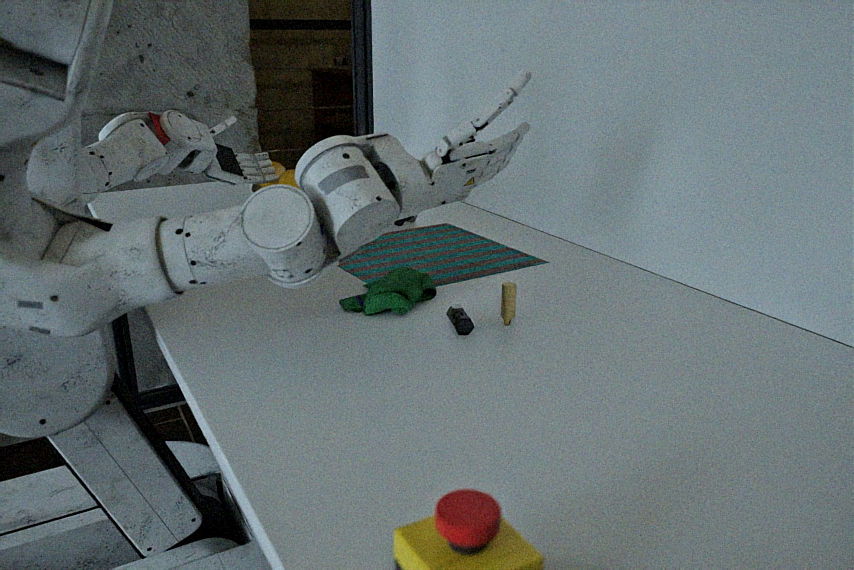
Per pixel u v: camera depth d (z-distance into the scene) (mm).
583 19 1127
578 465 605
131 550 1108
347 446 631
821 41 806
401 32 1644
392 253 1174
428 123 1604
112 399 907
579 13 1133
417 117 1644
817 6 804
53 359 806
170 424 2045
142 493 966
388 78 1737
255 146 2039
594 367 781
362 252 1179
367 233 761
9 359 783
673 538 518
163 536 1001
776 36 852
